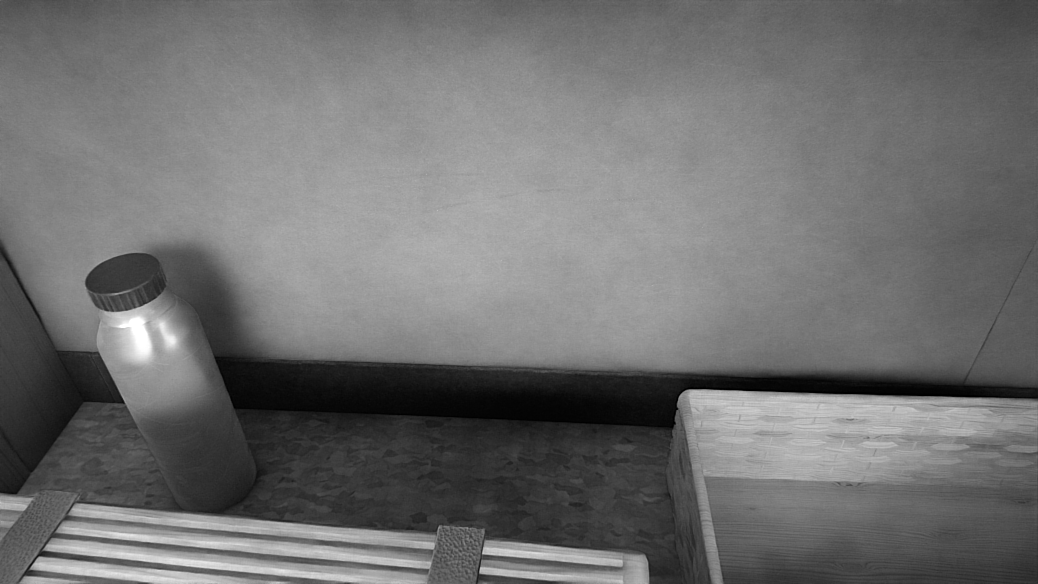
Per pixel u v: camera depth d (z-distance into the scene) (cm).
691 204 54.5
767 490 63.1
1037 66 46.2
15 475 64.8
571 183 54.2
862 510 61.2
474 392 68.6
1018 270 55.8
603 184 54.0
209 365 56.3
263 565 34.9
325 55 49.6
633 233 56.5
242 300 64.3
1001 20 44.6
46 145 55.9
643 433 69.0
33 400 66.8
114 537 36.6
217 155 55.2
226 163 55.6
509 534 60.8
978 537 58.9
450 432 69.7
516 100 50.4
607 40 47.4
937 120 48.9
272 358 68.6
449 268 60.1
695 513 51.9
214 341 67.8
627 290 60.1
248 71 50.8
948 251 55.2
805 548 58.6
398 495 64.1
